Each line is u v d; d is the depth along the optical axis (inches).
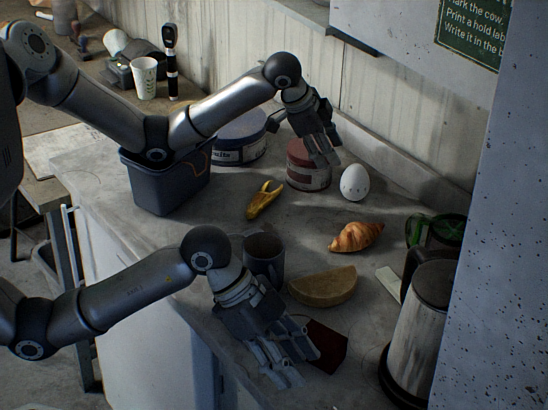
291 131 77.19
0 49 49.78
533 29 18.67
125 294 44.84
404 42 51.16
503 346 23.51
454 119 62.75
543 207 20.35
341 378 52.40
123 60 96.11
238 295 44.17
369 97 70.41
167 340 66.41
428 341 47.25
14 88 53.14
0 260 114.25
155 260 44.27
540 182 20.14
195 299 58.12
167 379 70.22
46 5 114.11
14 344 46.17
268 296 44.41
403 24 50.65
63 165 71.71
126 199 67.78
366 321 56.67
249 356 53.78
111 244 69.65
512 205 21.21
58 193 78.16
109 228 64.94
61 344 46.60
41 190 78.51
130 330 74.20
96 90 58.39
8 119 51.49
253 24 81.52
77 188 68.92
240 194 68.69
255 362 53.37
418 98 65.28
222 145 70.65
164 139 62.18
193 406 66.96
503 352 23.61
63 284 84.63
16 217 109.44
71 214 118.25
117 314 45.51
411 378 49.23
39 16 111.41
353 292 58.55
